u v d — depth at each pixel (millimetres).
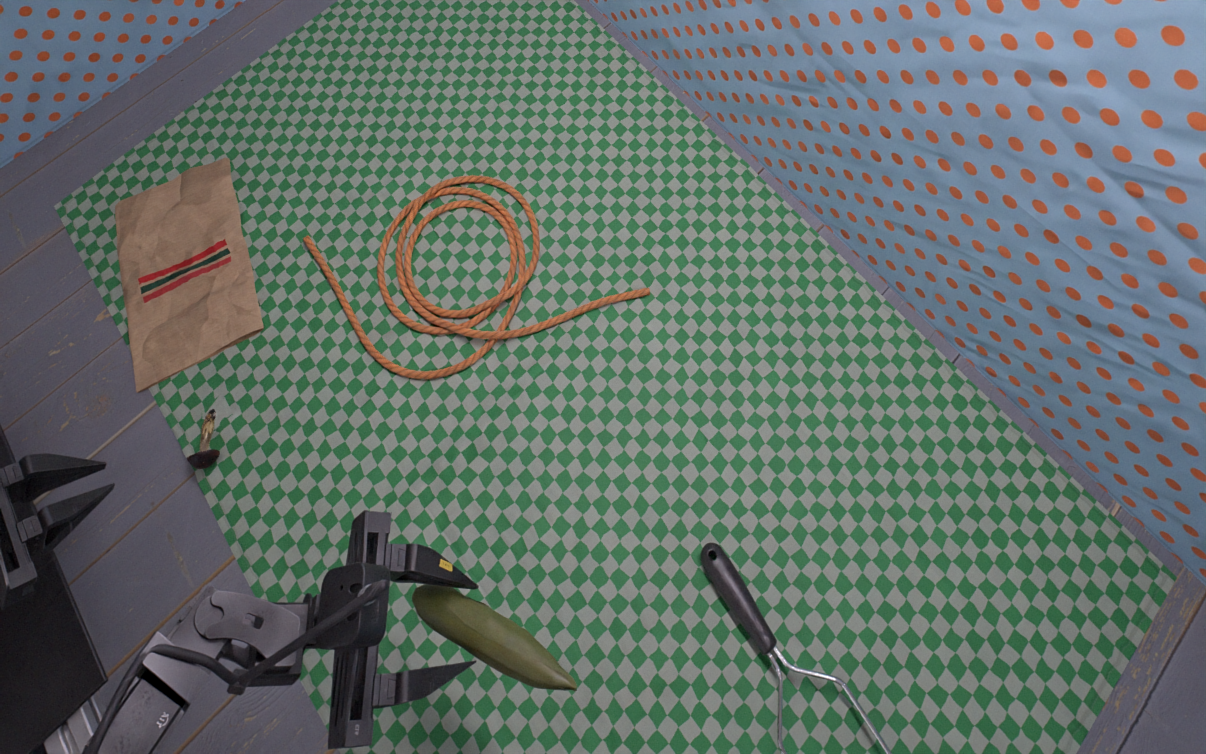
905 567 877
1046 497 907
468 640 673
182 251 1078
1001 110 701
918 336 1000
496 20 1258
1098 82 604
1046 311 809
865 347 996
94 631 865
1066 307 781
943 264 907
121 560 899
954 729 805
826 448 939
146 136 1172
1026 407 940
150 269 1063
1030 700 815
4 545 782
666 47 1148
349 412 972
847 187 977
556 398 974
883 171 897
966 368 980
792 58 912
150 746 503
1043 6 605
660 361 994
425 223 1083
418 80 1207
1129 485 866
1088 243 708
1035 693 818
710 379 982
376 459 945
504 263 1062
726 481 925
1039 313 820
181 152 1156
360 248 1077
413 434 958
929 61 738
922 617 853
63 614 833
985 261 842
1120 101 598
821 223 1079
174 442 960
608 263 1058
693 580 876
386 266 1063
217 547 903
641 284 1039
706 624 854
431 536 903
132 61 1208
